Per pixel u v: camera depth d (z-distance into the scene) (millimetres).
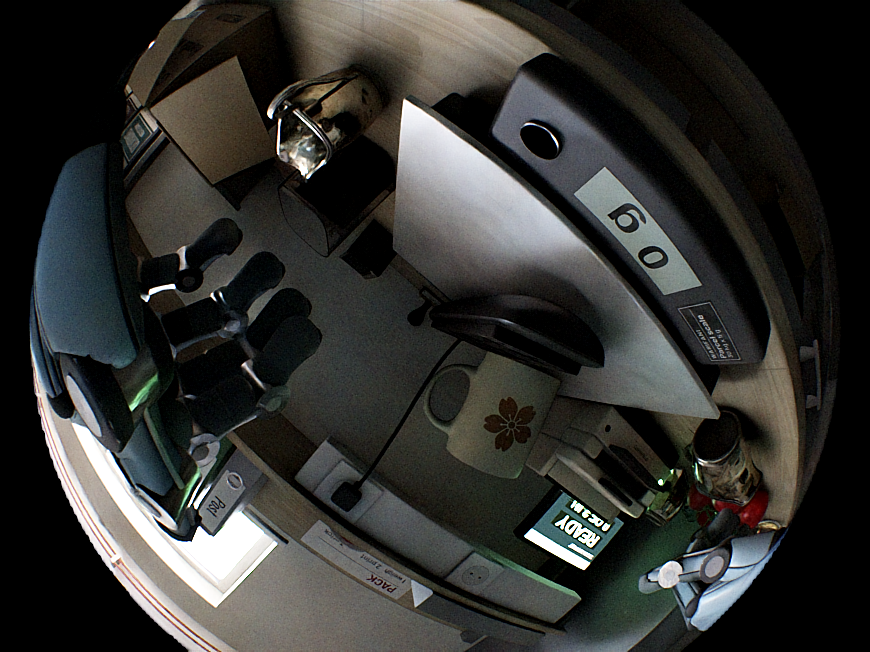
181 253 108
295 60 266
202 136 254
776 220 495
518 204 189
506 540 782
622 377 266
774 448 179
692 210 117
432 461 779
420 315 707
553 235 189
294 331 108
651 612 398
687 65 407
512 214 202
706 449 221
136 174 665
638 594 487
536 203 176
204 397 92
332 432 756
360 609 709
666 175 116
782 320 130
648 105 124
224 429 92
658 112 125
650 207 128
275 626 654
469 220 249
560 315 203
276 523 678
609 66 124
